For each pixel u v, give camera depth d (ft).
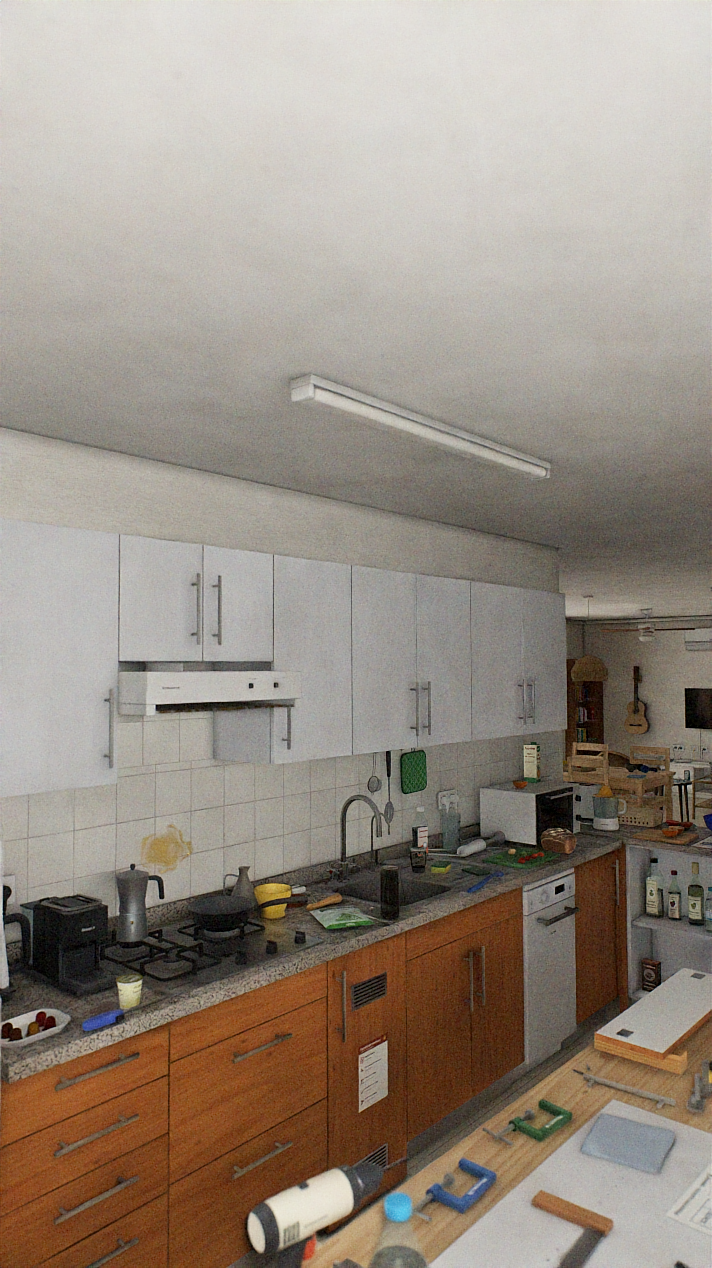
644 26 3.106
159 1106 7.090
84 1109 6.572
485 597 12.640
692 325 5.825
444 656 11.797
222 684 8.209
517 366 6.601
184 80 3.379
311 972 8.491
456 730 11.961
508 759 14.981
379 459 9.515
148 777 9.303
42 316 5.626
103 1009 6.986
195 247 4.716
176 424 8.119
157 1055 7.090
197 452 9.170
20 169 3.974
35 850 8.292
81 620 7.584
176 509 9.729
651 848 13.574
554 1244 4.560
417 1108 9.715
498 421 8.071
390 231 4.554
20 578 7.164
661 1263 4.411
